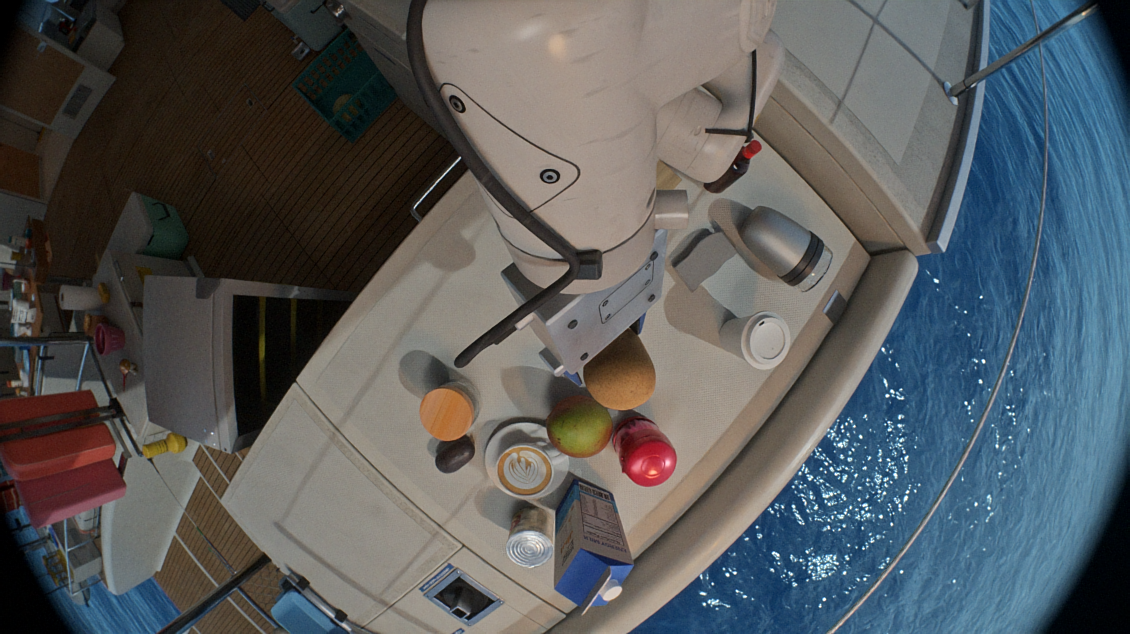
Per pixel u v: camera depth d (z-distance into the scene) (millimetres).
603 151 110
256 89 1730
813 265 574
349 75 1712
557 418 542
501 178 120
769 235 597
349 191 1668
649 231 166
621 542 469
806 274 583
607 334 252
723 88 370
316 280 1632
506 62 82
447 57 85
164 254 1503
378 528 635
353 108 1594
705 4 97
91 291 941
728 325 638
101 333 899
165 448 1044
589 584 399
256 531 626
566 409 557
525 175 115
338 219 1656
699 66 116
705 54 113
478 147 112
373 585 621
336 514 636
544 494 626
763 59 321
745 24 113
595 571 402
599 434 544
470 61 83
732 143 361
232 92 1734
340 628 879
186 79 1758
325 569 622
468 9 74
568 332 210
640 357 306
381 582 622
